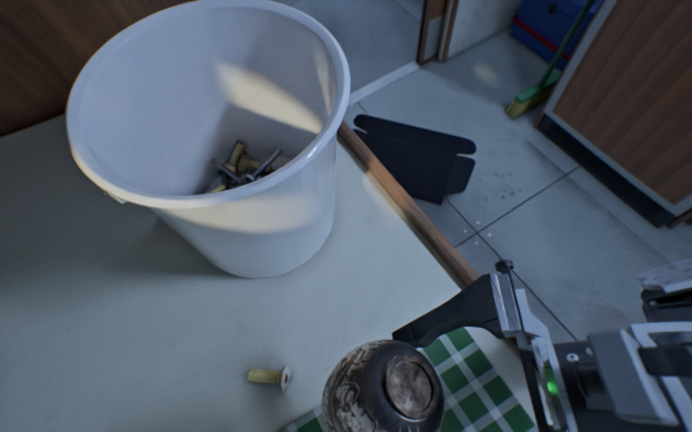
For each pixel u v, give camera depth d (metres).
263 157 0.700
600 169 1.653
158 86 0.521
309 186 0.440
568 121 1.624
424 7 1.793
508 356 0.533
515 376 0.522
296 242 0.526
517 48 2.078
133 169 0.492
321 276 0.596
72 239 0.643
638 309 1.443
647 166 1.445
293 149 0.674
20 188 0.693
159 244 0.632
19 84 0.713
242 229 0.437
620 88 1.385
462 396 0.511
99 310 0.587
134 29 0.469
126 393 0.533
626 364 0.195
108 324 0.577
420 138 1.406
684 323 0.254
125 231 0.646
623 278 1.496
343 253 0.611
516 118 1.866
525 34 2.044
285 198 0.419
